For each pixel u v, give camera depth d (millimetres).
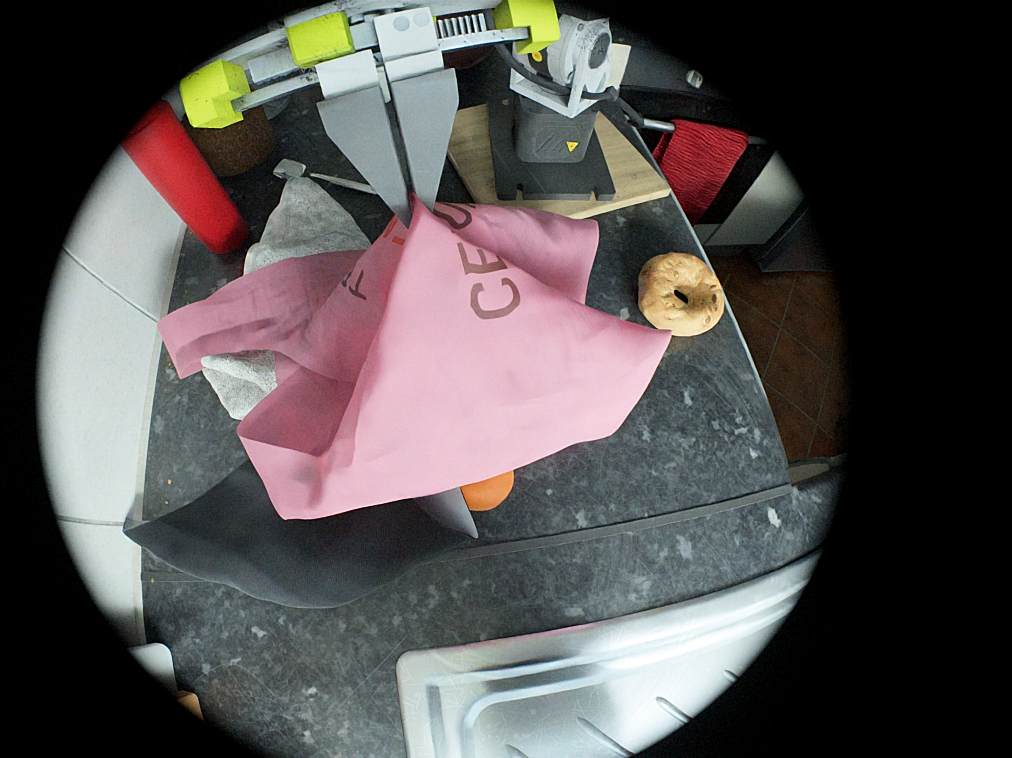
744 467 280
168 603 260
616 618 248
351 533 252
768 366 1261
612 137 399
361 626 254
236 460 299
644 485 280
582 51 254
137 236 317
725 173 833
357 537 250
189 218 319
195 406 317
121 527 263
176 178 277
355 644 250
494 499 252
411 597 260
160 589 264
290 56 120
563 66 265
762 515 266
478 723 236
